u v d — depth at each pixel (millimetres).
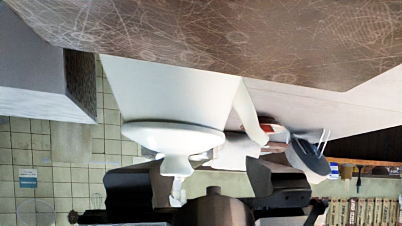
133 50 64
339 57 64
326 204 199
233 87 120
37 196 1686
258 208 198
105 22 53
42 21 53
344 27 51
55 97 746
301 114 407
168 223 174
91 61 1046
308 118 432
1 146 1596
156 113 104
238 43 59
